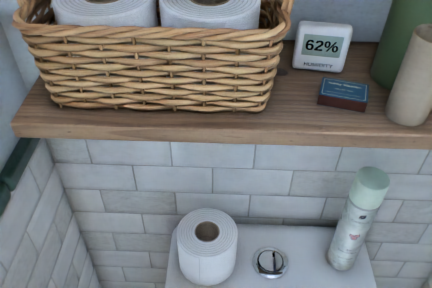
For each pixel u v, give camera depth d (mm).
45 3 458
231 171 770
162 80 427
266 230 847
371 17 558
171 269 784
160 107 458
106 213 879
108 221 896
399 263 968
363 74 521
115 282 1090
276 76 517
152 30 381
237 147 725
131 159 757
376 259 960
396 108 444
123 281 1087
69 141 731
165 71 417
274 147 721
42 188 717
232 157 743
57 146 741
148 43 395
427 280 1004
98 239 947
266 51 395
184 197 827
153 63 412
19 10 409
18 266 638
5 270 607
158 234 928
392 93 446
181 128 446
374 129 445
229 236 720
